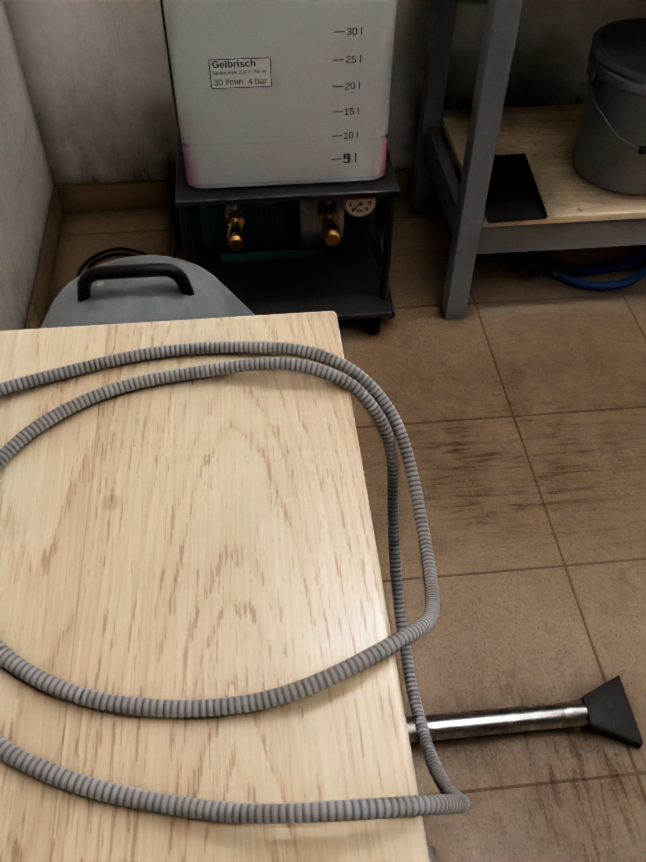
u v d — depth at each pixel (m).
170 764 0.261
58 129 1.827
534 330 1.711
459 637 1.246
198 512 0.326
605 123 1.534
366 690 0.278
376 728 0.269
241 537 0.318
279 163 1.411
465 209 1.524
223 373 0.371
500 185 1.627
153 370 0.379
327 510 0.327
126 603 0.299
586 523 1.388
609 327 1.719
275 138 1.375
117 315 1.043
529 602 1.287
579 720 1.133
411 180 2.008
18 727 0.268
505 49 1.301
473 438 1.512
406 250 1.890
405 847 0.245
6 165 1.560
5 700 0.274
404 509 1.404
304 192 1.435
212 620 0.295
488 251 1.616
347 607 0.298
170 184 1.782
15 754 0.256
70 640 0.289
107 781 0.257
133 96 1.789
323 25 1.243
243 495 0.332
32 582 0.304
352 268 1.723
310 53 1.273
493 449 1.494
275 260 1.739
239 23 1.228
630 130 1.510
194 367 0.371
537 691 1.191
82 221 1.954
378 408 0.374
